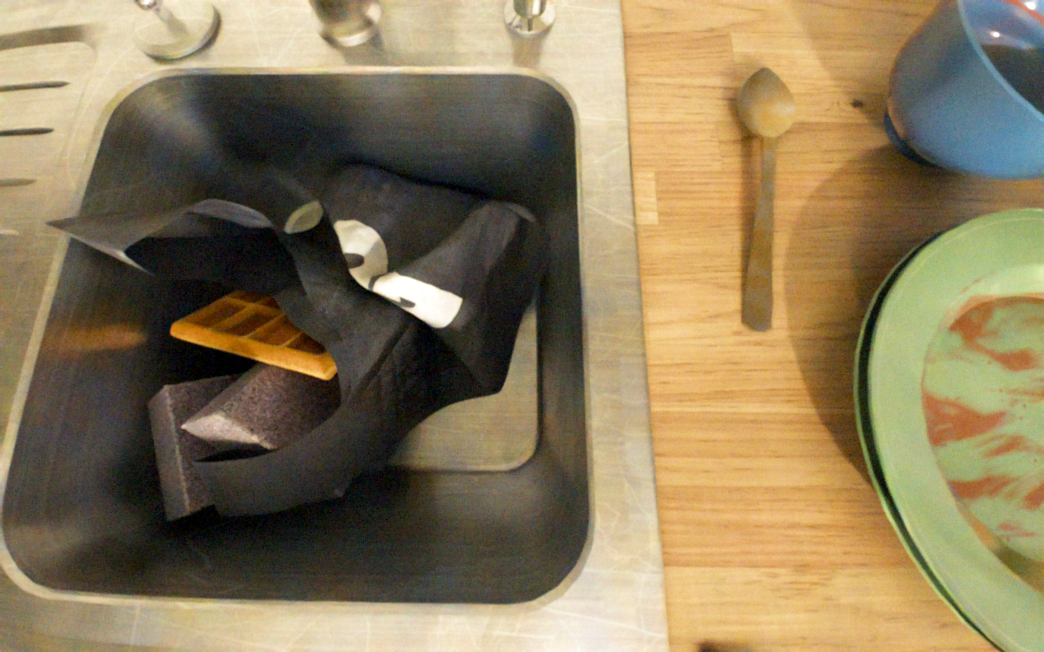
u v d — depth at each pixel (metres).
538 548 0.203
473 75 0.232
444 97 0.250
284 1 0.242
